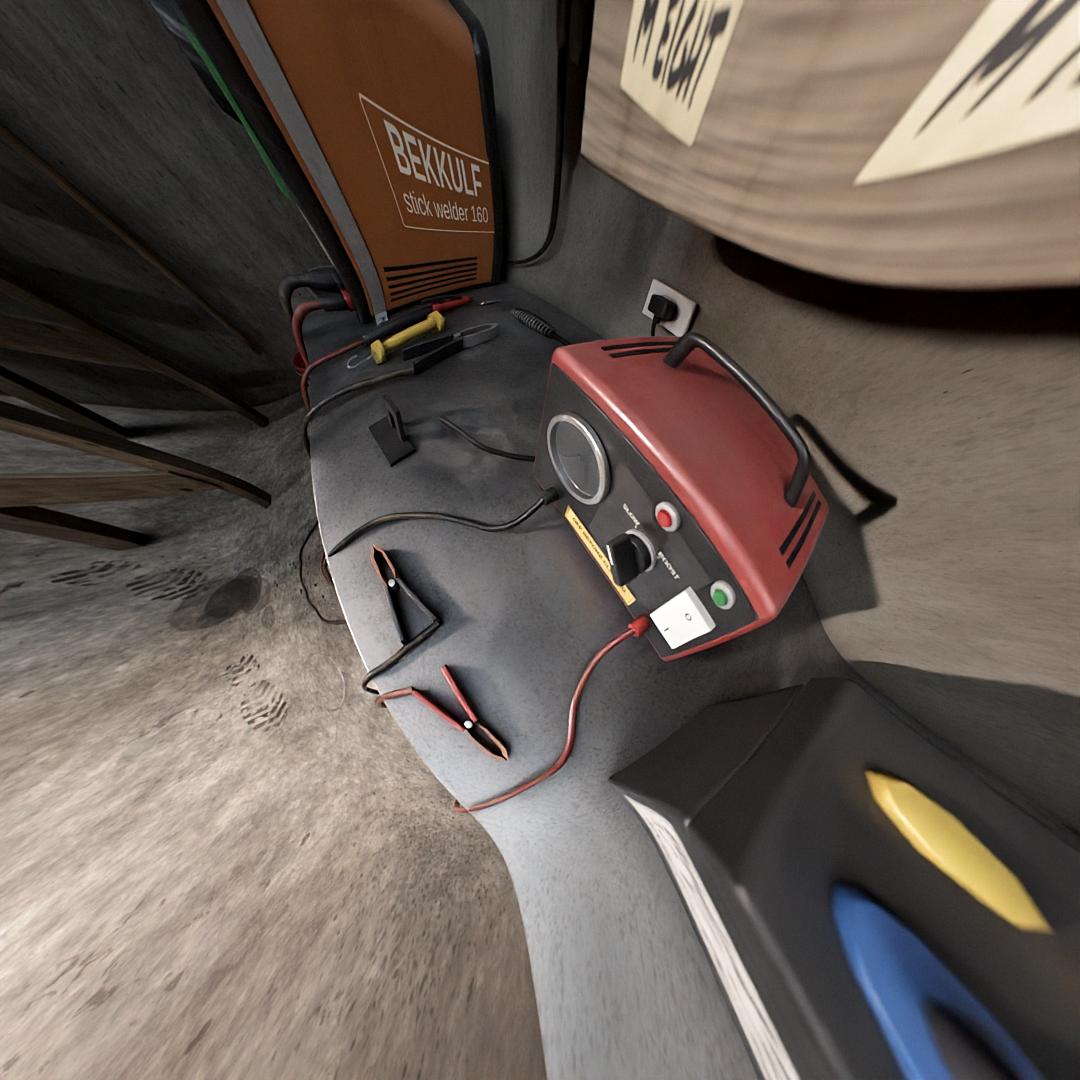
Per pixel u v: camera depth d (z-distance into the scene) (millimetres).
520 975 620
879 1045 78
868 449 229
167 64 867
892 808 97
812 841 90
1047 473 196
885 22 102
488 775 236
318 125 345
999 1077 76
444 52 361
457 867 658
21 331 959
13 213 929
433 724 250
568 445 258
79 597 843
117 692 751
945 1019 80
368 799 695
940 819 98
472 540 327
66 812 674
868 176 103
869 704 116
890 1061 78
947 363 196
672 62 134
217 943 610
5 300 1002
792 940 80
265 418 1250
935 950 87
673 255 291
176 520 973
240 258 1007
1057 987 91
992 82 94
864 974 80
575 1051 174
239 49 323
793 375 255
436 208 408
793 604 350
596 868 198
